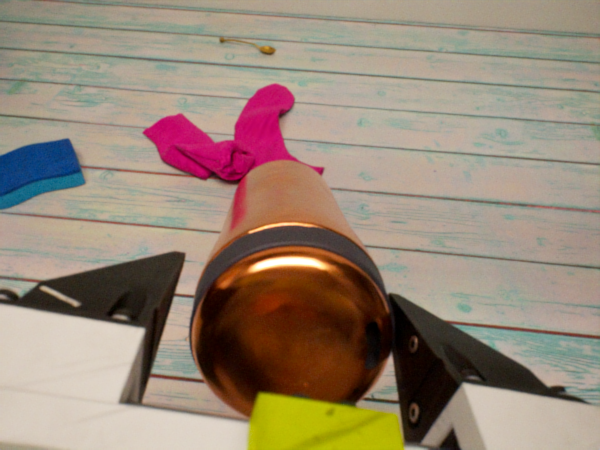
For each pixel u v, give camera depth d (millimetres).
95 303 116
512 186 577
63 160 554
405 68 744
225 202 551
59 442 81
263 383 157
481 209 551
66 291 119
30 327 99
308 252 150
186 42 784
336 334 153
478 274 492
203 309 152
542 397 121
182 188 565
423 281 485
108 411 87
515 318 459
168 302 146
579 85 721
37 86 695
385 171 590
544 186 578
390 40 799
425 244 516
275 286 147
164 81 709
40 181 541
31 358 93
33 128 633
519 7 802
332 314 151
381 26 830
